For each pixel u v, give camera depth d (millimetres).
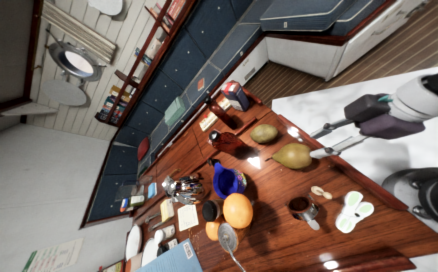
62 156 1352
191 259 397
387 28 629
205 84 1352
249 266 306
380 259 182
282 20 781
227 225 241
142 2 1002
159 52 1175
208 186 459
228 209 227
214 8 1165
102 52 1095
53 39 960
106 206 1307
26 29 860
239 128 480
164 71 1417
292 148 273
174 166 713
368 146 309
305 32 795
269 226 306
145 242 649
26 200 996
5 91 973
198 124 693
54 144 1368
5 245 821
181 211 537
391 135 113
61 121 1425
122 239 1281
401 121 103
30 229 927
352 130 338
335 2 561
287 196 302
